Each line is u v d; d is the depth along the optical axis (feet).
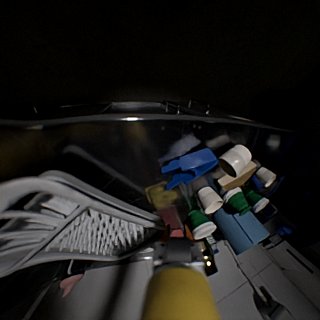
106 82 2.437
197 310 0.208
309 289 1.393
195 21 2.116
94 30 1.798
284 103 3.050
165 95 3.060
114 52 2.093
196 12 2.044
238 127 0.791
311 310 1.389
